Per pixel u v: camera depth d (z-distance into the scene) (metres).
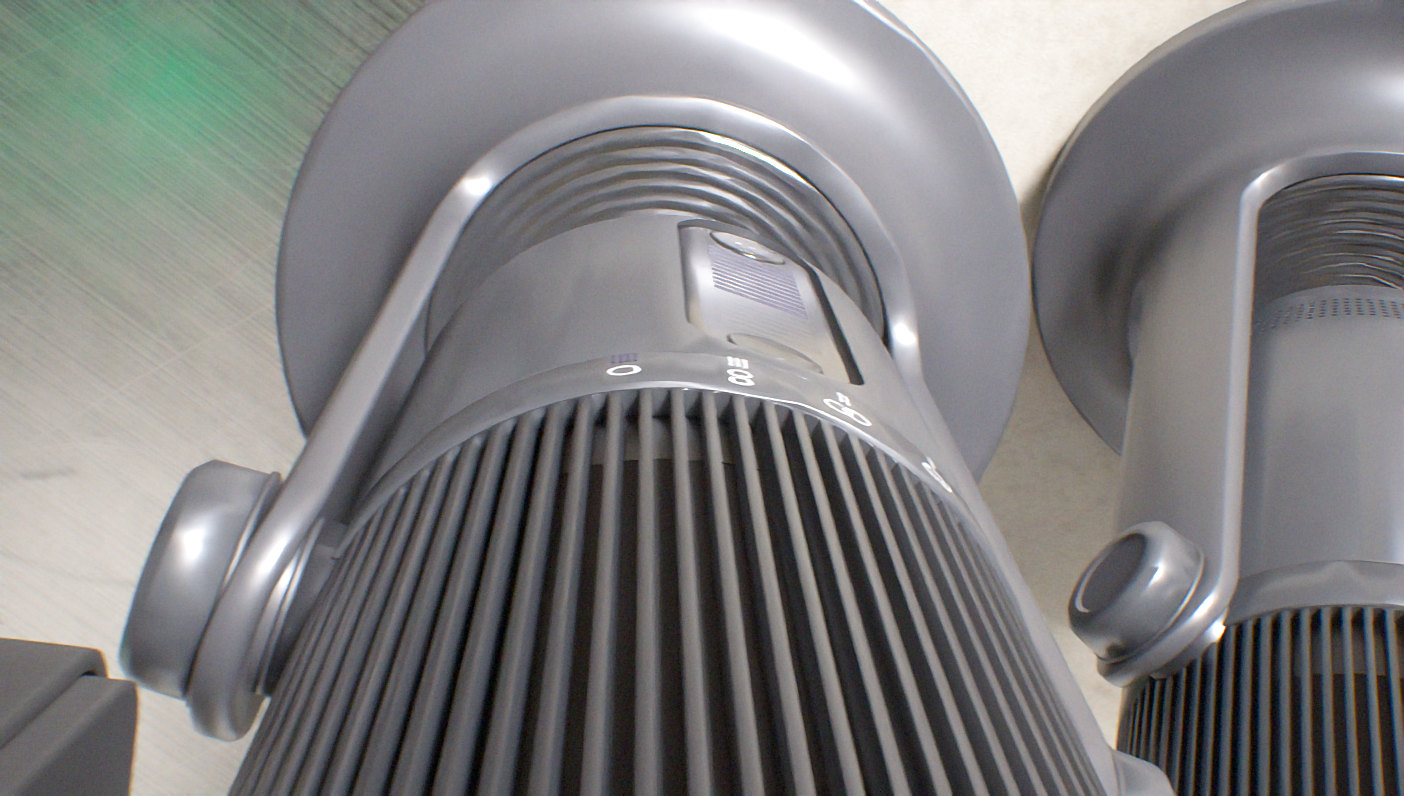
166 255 0.382
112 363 0.403
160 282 0.387
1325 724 0.209
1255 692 0.222
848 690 0.096
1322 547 0.236
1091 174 0.354
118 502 0.427
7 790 0.075
